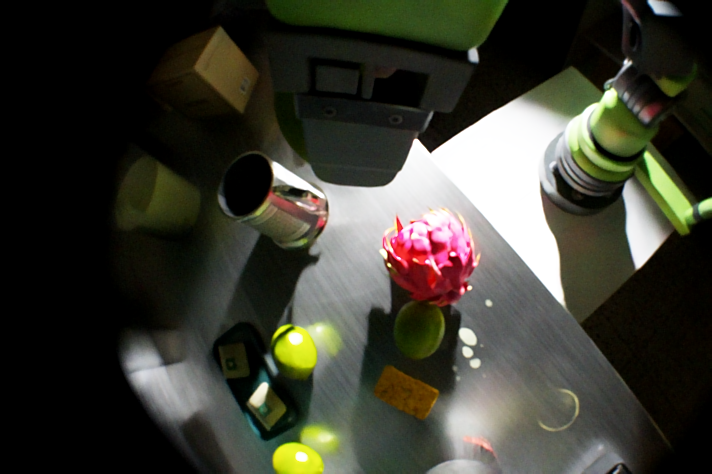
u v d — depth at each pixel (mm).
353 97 76
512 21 1247
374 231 380
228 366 340
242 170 310
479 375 327
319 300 366
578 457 287
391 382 326
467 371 329
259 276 382
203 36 344
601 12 961
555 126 587
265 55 493
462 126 1412
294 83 66
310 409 333
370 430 322
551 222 541
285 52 57
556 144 528
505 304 343
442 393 326
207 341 367
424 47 62
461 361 333
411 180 392
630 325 1118
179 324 378
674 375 1032
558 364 320
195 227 415
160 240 419
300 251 384
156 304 391
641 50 75
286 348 301
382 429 321
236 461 320
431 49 62
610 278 504
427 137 1416
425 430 316
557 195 512
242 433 330
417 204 383
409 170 396
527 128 591
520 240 539
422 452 310
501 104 1423
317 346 352
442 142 1401
